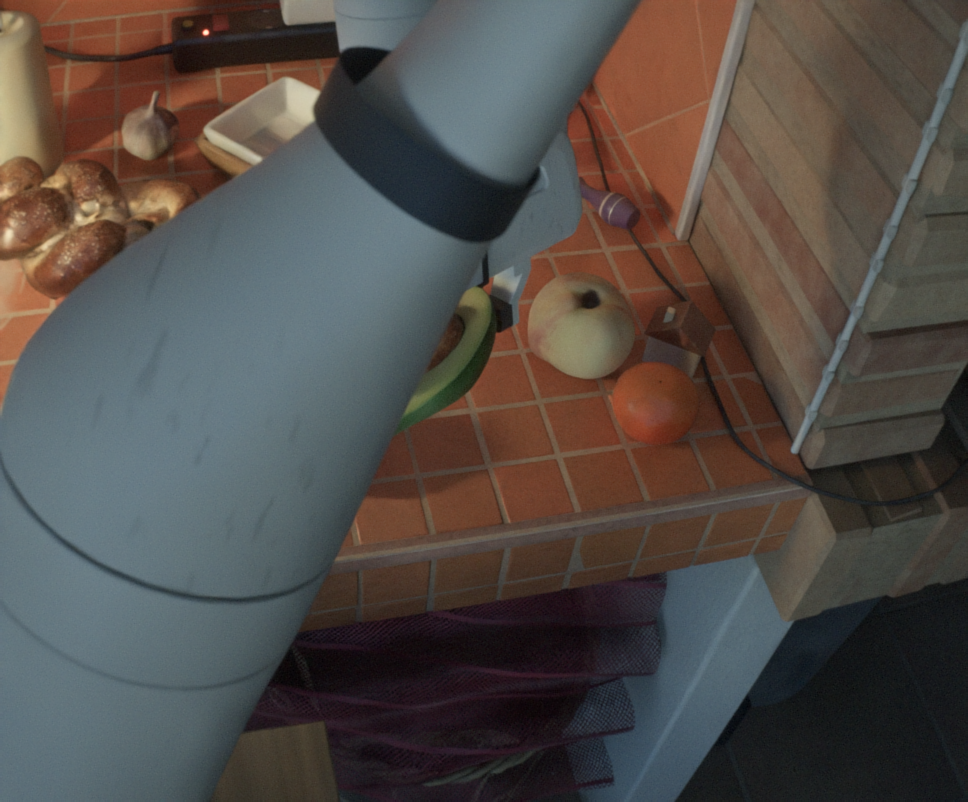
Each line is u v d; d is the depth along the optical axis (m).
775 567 0.894
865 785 1.612
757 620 1.013
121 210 0.877
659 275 0.950
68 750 0.257
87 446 0.222
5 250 0.843
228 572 0.235
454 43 0.202
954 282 0.701
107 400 0.220
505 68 0.193
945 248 0.663
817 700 1.707
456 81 0.199
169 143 0.990
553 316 0.821
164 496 0.222
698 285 0.951
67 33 1.140
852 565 0.851
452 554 0.761
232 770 0.697
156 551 0.227
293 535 0.239
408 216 0.206
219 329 0.215
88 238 0.828
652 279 0.950
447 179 0.200
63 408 0.225
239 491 0.224
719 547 0.850
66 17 1.149
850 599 0.902
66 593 0.234
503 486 0.791
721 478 0.813
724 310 0.933
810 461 0.821
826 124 0.734
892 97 0.653
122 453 0.220
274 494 0.228
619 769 1.369
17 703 0.254
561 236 0.647
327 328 0.211
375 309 0.211
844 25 0.696
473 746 1.165
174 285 0.222
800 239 0.794
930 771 1.632
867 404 0.791
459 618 1.104
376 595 0.779
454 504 0.778
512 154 0.201
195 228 0.229
